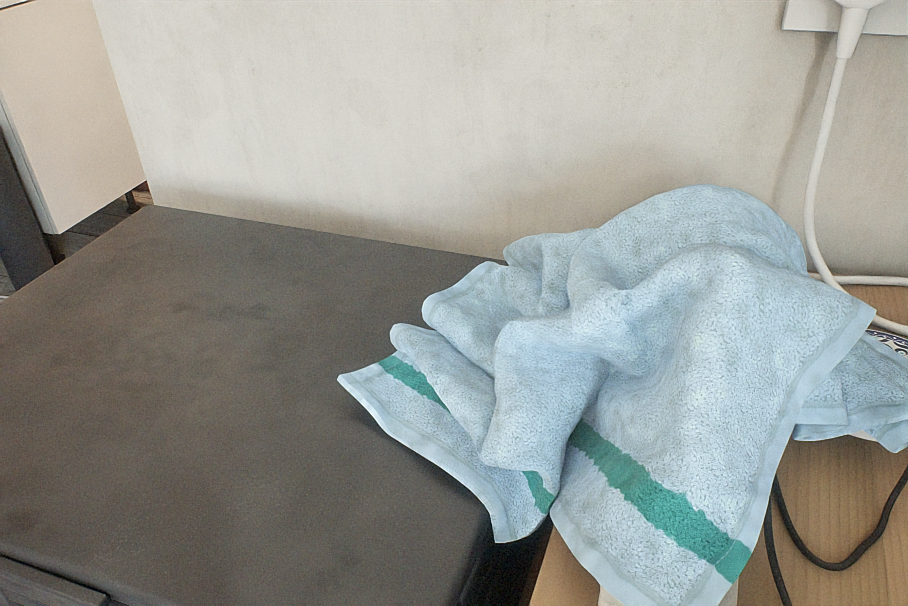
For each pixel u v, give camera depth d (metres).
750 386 0.327
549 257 0.485
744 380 0.326
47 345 0.513
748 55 0.516
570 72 0.567
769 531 0.336
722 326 0.328
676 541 0.304
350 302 0.543
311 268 0.585
